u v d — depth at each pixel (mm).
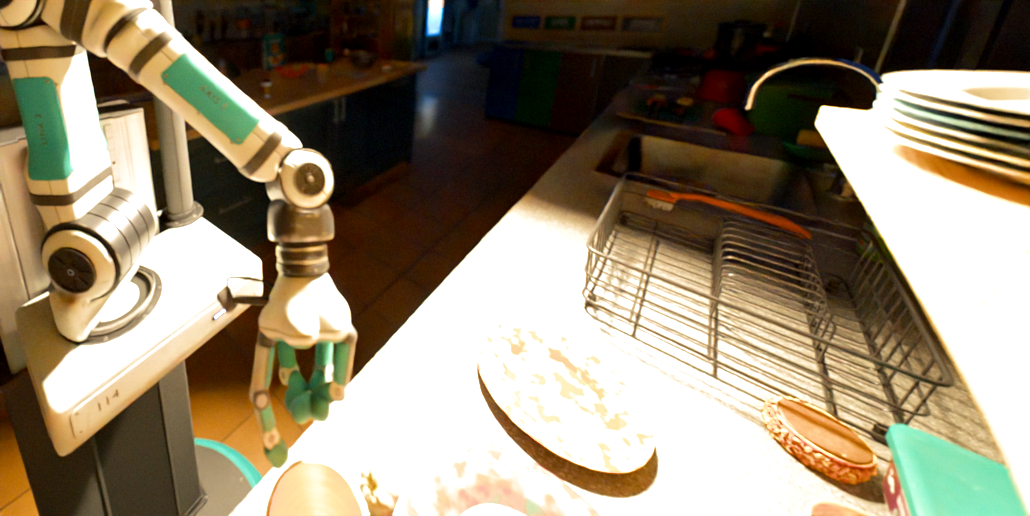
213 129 404
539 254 784
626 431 456
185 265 605
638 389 517
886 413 476
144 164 657
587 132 1435
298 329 352
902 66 1194
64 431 410
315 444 464
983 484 340
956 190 289
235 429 1270
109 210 489
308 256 390
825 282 688
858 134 400
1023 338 169
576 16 3758
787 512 391
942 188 293
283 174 404
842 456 411
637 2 3423
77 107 451
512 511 396
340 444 463
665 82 2150
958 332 190
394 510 385
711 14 3101
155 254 634
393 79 2623
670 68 2424
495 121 4184
